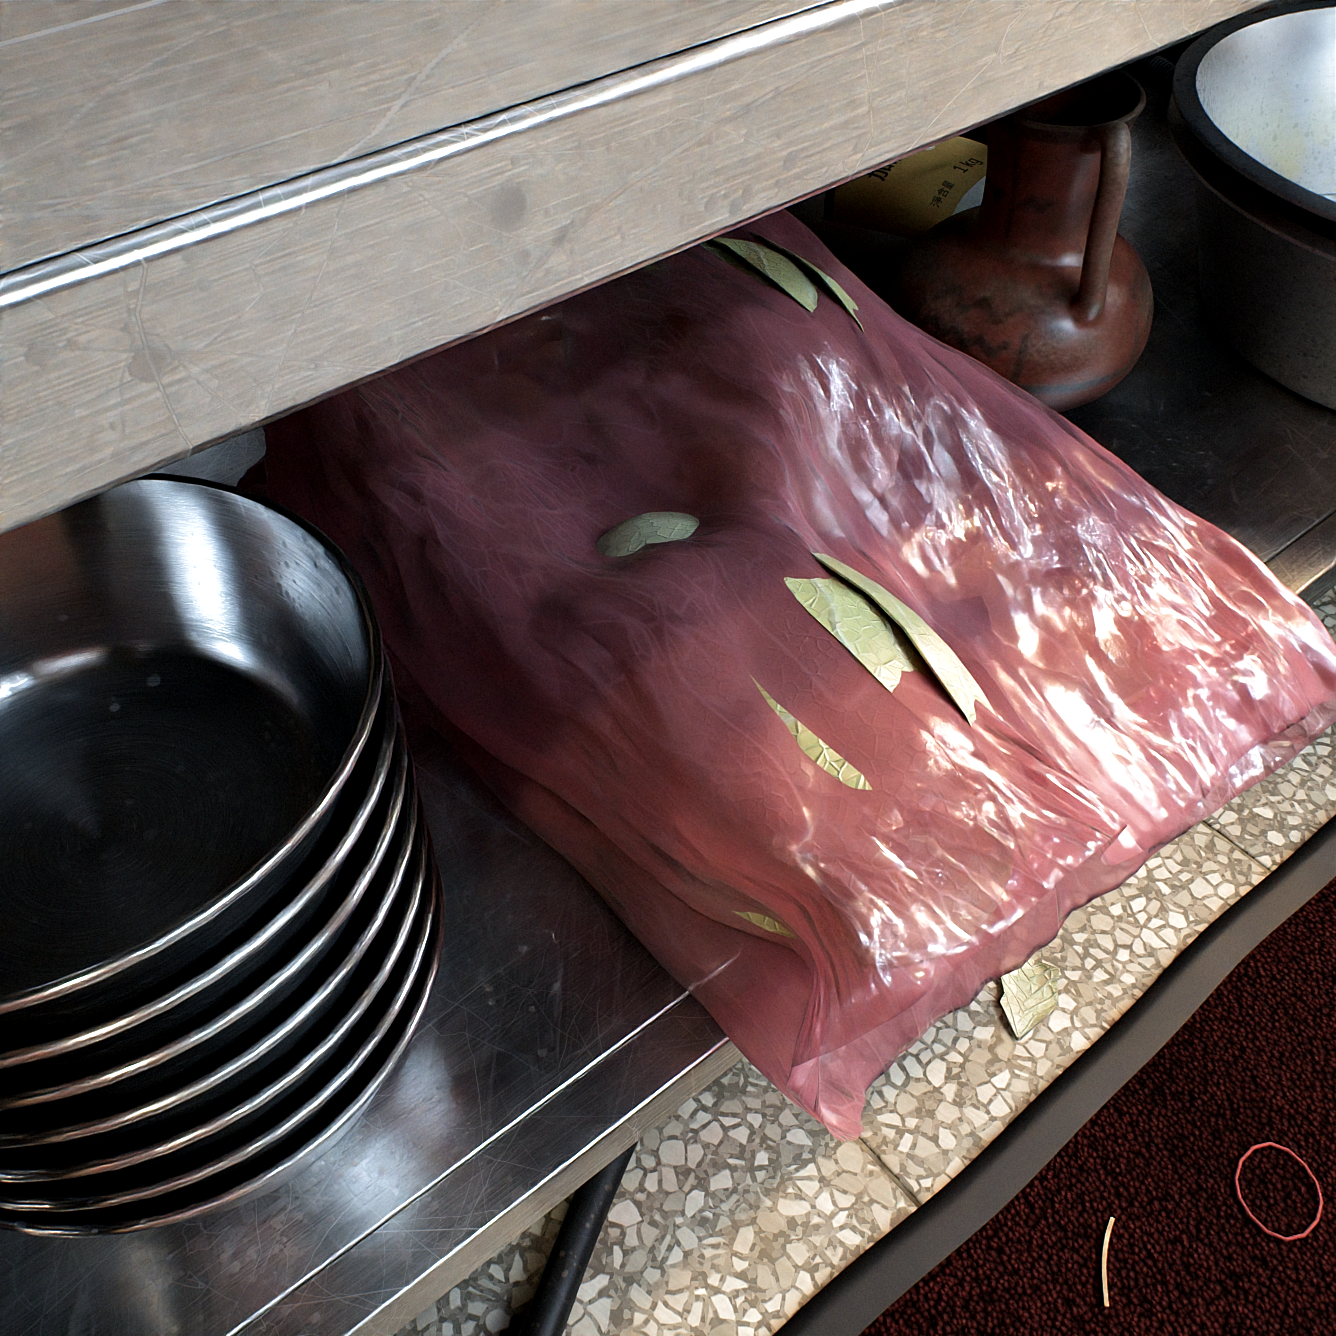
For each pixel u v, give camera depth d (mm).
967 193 854
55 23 129
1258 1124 648
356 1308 444
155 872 403
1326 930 725
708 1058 510
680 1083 506
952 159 878
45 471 153
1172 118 807
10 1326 440
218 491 425
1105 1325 583
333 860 350
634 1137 508
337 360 170
